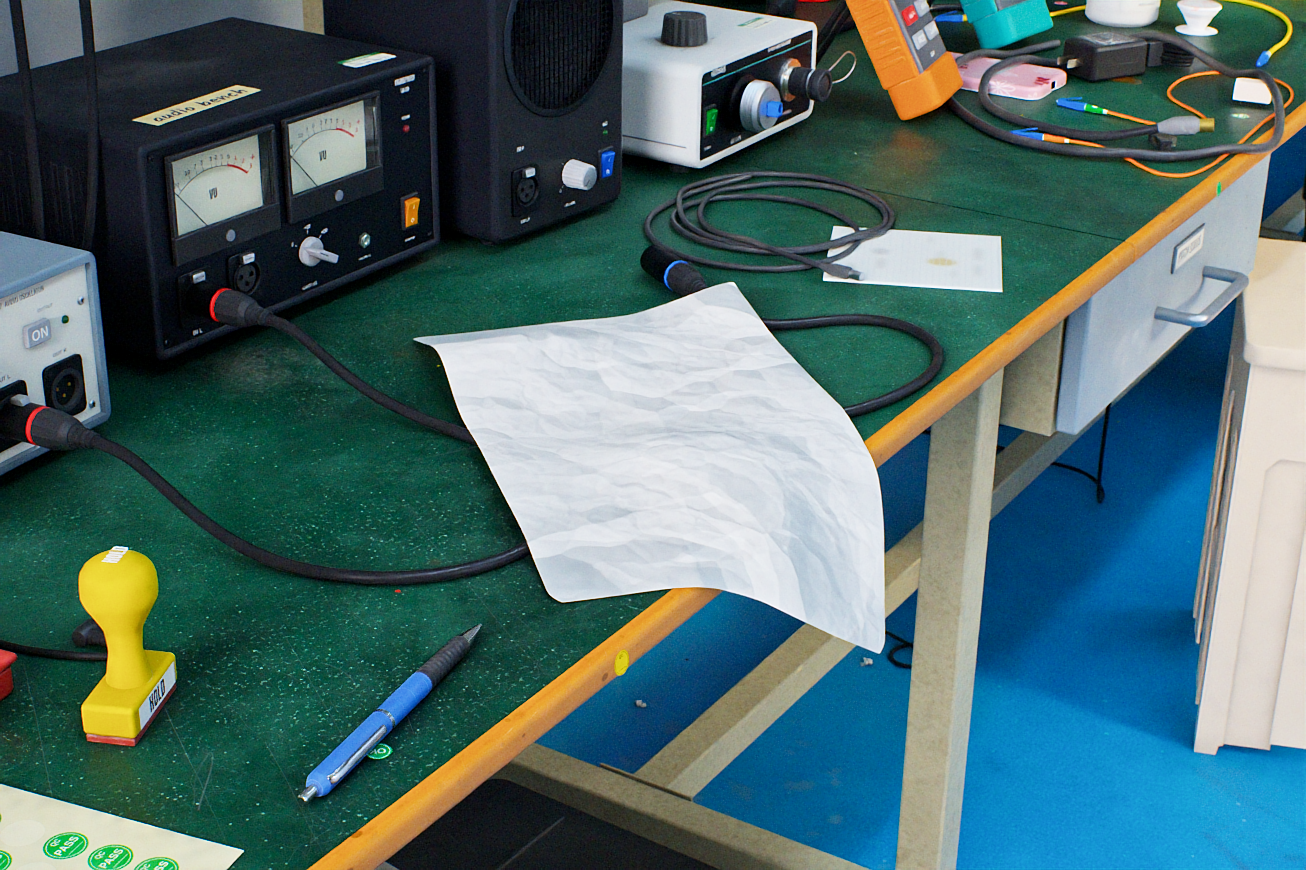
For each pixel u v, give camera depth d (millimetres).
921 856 1594
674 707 2115
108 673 796
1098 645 2240
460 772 780
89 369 1021
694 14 1464
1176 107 1639
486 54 1243
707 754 1831
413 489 994
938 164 1490
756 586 931
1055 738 2071
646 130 1445
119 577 771
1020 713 2113
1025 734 2077
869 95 1658
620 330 1164
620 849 1638
